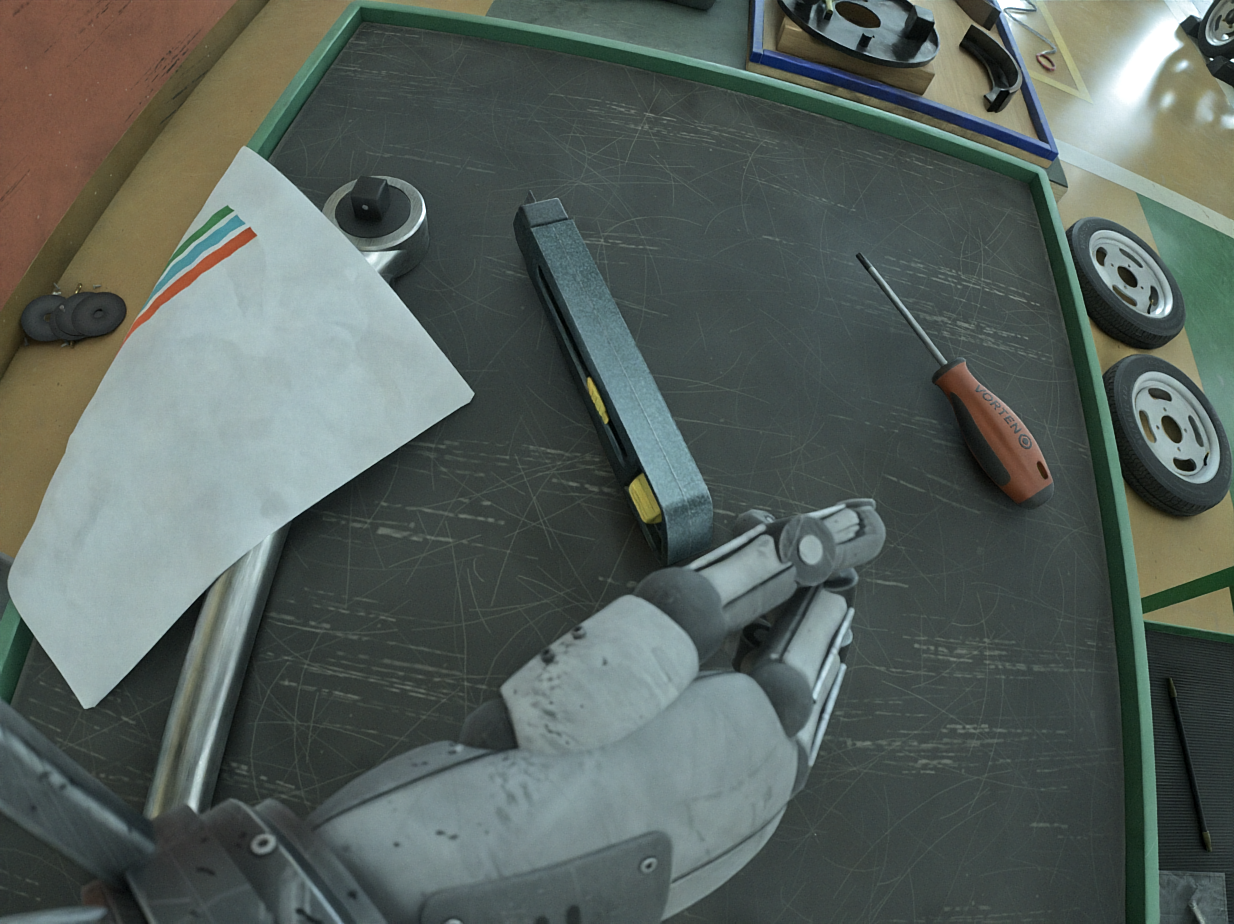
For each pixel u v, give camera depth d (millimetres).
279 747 206
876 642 252
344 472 231
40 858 175
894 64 643
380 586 233
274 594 226
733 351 298
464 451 259
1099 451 304
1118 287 1746
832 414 292
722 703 109
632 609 115
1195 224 2125
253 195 269
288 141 314
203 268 254
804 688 116
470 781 93
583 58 373
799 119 378
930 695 246
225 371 235
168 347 238
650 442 234
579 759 98
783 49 672
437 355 263
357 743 210
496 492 254
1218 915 951
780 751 111
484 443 262
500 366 277
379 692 218
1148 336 1677
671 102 366
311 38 1773
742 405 287
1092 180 2083
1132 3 3058
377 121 328
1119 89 2477
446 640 229
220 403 230
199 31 1558
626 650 108
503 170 324
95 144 1318
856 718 238
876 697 243
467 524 247
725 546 130
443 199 310
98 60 1236
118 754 194
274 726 208
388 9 357
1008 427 273
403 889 83
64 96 1174
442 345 277
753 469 275
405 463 253
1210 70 2868
